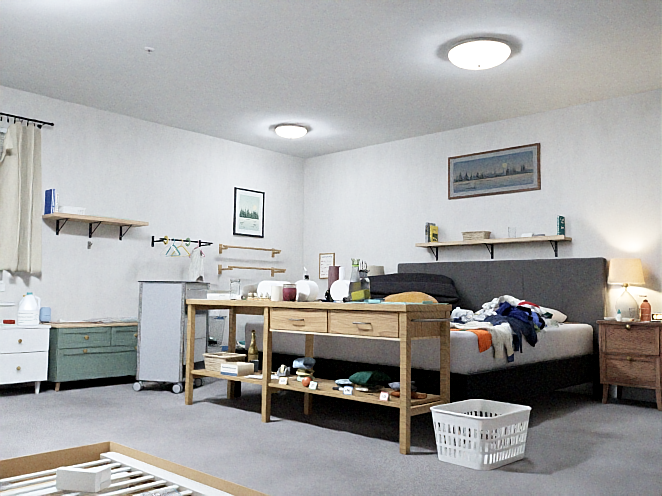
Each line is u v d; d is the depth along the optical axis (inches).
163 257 238.13
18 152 194.66
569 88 192.37
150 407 166.11
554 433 141.23
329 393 135.79
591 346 192.58
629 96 197.29
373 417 156.80
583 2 136.39
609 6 138.08
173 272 241.14
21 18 148.42
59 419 148.89
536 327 161.11
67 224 211.20
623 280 184.03
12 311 197.09
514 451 116.27
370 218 266.72
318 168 290.15
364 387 137.54
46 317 199.88
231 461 113.79
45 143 206.80
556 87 191.63
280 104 212.74
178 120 234.27
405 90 196.42
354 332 131.54
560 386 167.35
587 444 131.03
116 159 225.39
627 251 194.67
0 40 161.66
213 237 255.81
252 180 272.46
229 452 120.22
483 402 128.59
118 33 156.23
